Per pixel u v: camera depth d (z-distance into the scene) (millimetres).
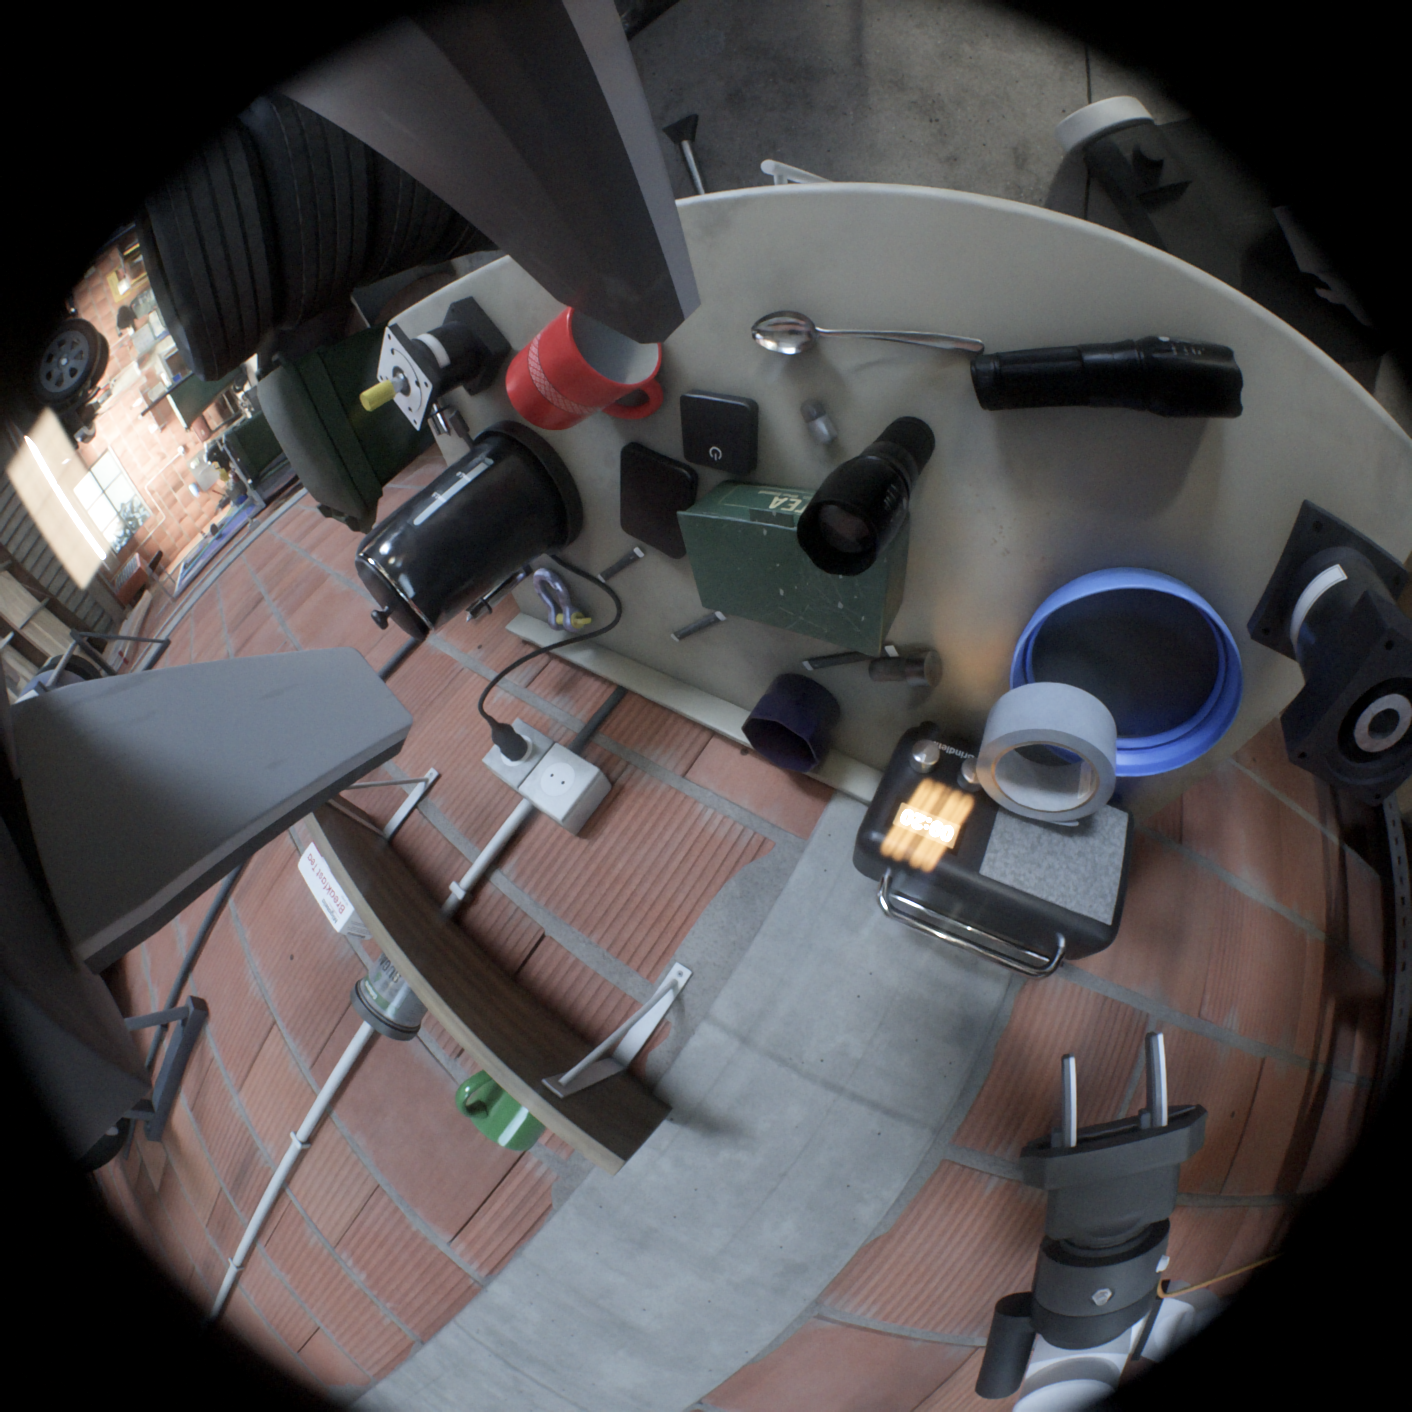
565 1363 145
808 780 586
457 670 785
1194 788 475
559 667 749
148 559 3180
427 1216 278
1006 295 128
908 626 349
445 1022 277
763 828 556
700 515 300
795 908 478
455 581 382
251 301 275
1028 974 281
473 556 386
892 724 457
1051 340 133
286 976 463
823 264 164
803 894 486
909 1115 331
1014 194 322
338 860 363
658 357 254
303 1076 372
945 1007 391
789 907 479
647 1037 424
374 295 786
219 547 2107
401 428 858
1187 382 83
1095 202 235
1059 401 141
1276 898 329
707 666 577
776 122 374
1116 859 276
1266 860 369
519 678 744
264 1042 395
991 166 292
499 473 380
